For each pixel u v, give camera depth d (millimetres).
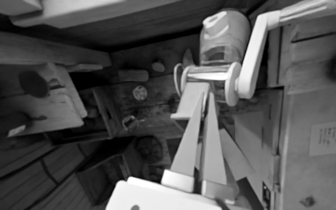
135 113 709
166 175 104
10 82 392
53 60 381
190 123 139
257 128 1008
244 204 512
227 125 1710
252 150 1163
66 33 426
